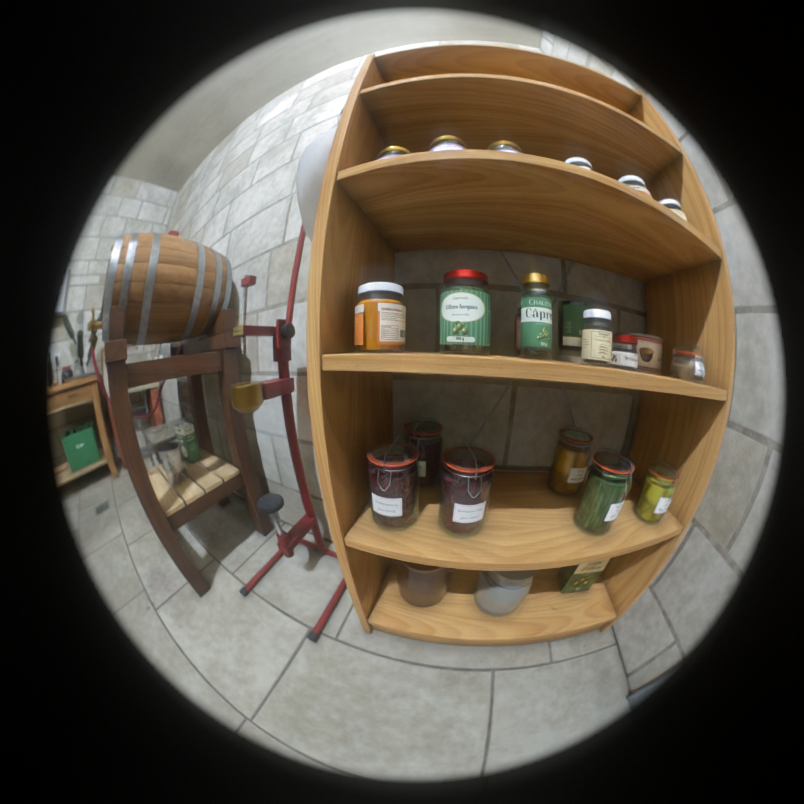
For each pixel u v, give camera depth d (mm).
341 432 353
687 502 201
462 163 202
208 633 214
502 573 409
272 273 665
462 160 195
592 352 266
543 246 411
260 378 760
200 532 628
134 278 208
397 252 545
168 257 308
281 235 629
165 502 364
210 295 539
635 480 425
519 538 341
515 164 182
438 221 377
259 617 385
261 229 643
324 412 302
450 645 408
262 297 693
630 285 418
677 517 219
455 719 152
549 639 339
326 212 241
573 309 340
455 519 351
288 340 569
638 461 435
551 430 564
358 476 420
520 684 224
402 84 158
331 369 286
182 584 321
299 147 529
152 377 332
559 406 548
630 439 501
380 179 243
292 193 586
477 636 367
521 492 487
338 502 340
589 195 187
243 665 183
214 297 562
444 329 313
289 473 816
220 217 688
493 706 174
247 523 821
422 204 317
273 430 791
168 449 502
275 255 649
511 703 169
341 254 298
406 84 158
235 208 656
